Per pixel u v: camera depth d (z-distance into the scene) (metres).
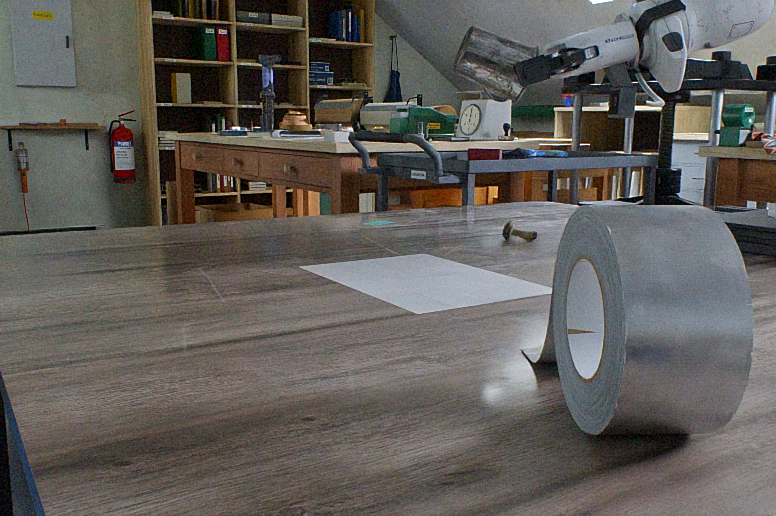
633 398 0.421
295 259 1.081
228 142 3.045
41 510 0.398
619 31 0.964
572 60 0.939
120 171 5.260
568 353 0.516
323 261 1.067
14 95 4.973
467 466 0.435
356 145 2.166
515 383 0.574
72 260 1.061
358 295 0.860
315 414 0.511
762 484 0.417
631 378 0.415
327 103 3.747
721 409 0.431
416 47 6.558
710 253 0.425
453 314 0.779
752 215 1.255
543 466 0.436
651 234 0.433
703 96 5.028
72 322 0.738
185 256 1.099
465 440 0.471
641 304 0.411
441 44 6.261
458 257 1.107
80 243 1.207
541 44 5.454
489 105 2.747
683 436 0.480
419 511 0.385
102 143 5.316
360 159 2.400
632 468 0.435
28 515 1.813
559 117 5.208
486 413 0.515
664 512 0.386
